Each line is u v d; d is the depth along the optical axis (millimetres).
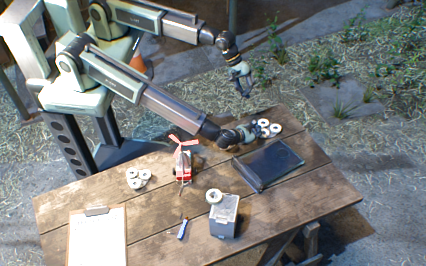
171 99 1423
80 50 1401
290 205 1429
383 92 2800
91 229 1463
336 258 2113
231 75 1452
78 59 1393
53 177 2694
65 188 1602
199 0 3817
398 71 2907
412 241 2124
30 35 1436
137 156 2376
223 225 1299
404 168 2402
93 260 1385
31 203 2582
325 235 2200
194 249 1369
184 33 1477
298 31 3334
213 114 2875
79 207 1536
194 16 1423
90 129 2935
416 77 2847
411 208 2239
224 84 3057
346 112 2632
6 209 2577
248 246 1352
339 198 1423
